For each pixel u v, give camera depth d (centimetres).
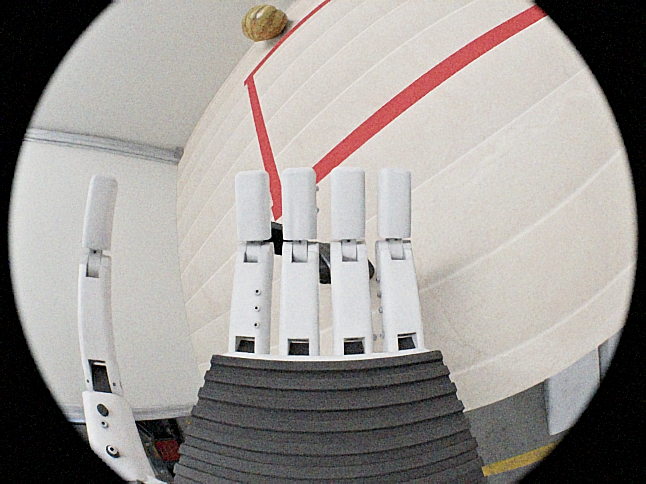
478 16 13.9
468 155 16.6
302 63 32.0
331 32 28.6
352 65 25.3
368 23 24.1
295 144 30.4
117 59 31.1
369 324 8.9
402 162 20.6
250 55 46.5
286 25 38.2
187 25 34.5
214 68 49.6
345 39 26.5
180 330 49.8
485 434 59.4
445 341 16.6
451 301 16.8
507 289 13.9
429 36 18.4
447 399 5.2
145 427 70.8
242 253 10.3
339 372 6.6
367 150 23.2
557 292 11.0
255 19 32.3
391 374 6.4
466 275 16.2
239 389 5.9
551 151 11.6
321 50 29.5
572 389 23.0
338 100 26.3
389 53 21.9
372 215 22.3
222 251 40.6
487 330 14.4
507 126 14.2
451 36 16.7
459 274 16.6
